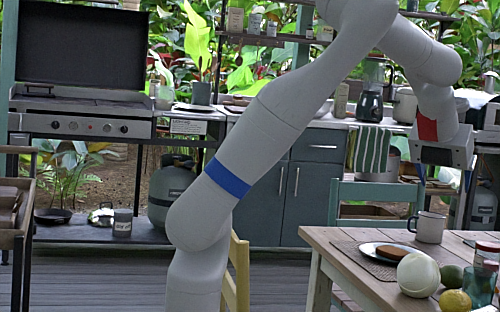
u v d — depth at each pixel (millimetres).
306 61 4604
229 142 1074
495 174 4854
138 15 4227
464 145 1378
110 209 4216
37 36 4150
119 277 3745
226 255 1173
